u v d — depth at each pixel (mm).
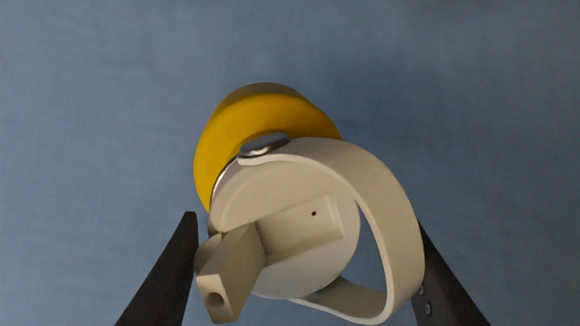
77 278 406
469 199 438
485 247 442
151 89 407
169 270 107
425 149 433
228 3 411
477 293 442
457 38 432
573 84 445
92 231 406
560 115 444
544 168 445
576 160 447
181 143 411
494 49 436
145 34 405
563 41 442
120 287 410
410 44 428
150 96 407
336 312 130
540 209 446
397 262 105
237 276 115
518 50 438
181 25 407
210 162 186
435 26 430
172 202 412
